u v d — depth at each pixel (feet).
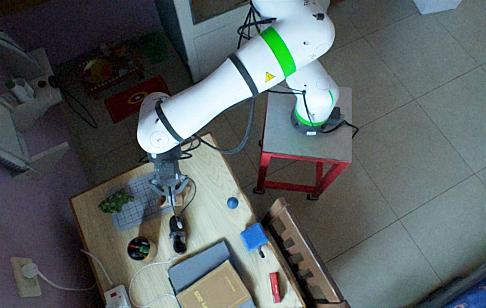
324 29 2.372
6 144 3.428
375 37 7.789
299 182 6.467
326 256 5.964
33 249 3.307
